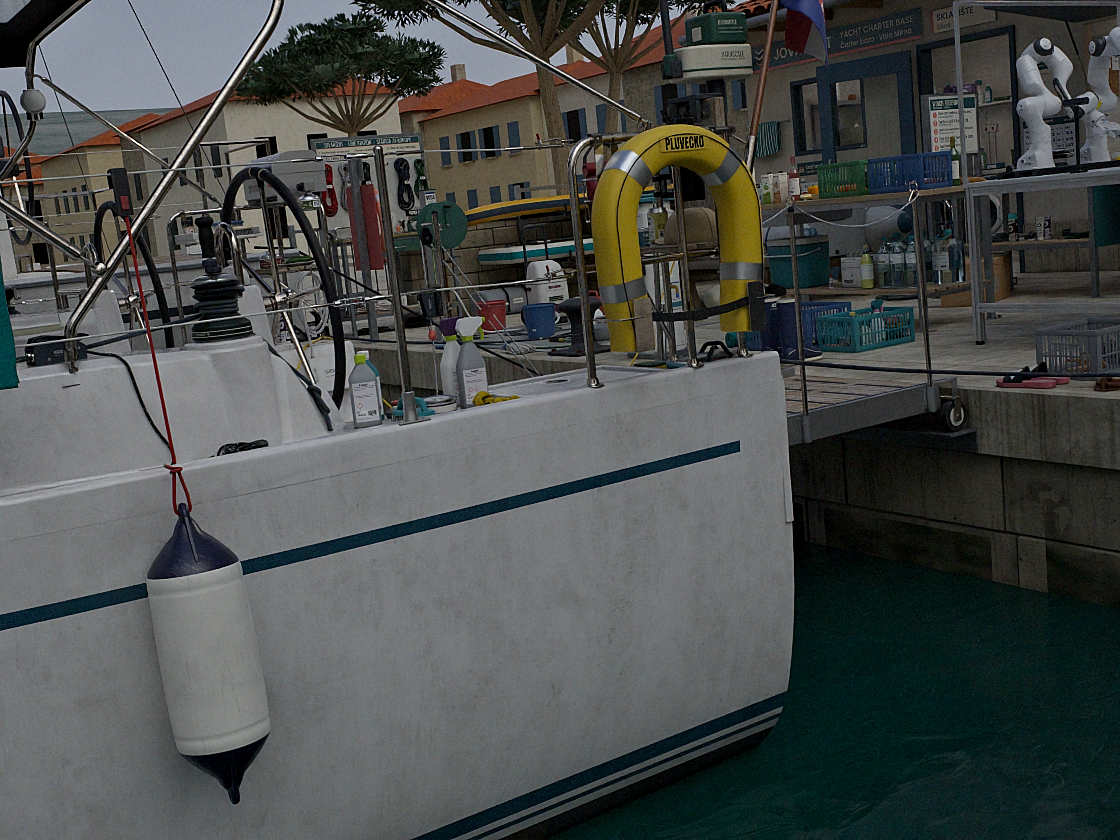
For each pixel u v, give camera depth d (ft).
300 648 10.594
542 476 11.741
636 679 12.700
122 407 10.685
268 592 10.387
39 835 9.634
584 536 12.076
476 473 11.344
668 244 13.227
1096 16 34.120
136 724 9.917
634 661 12.632
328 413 11.917
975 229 23.235
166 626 9.436
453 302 41.512
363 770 11.093
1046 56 23.737
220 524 10.116
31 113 19.328
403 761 11.308
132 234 10.719
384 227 10.787
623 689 12.630
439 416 11.156
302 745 10.716
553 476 11.809
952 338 24.875
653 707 12.939
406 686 11.187
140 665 9.881
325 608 10.677
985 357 21.955
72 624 9.570
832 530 22.381
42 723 9.538
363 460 10.742
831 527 22.389
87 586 9.602
